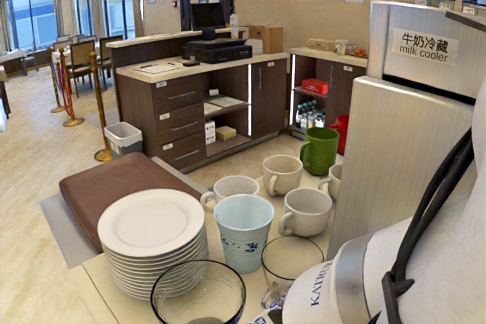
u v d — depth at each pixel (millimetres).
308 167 754
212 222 604
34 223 1998
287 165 712
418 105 272
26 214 2088
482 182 76
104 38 4854
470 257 73
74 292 1494
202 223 436
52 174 2628
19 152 3081
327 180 624
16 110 4602
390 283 126
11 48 7811
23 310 1342
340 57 2462
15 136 3525
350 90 2524
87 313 1382
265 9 3395
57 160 2876
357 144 341
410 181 304
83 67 4953
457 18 105
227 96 2988
